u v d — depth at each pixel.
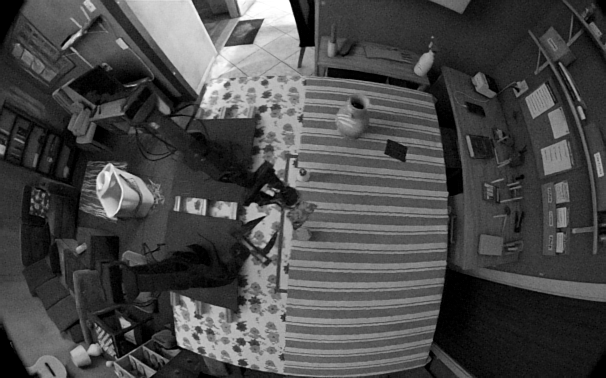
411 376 0.960
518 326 0.472
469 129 0.786
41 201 0.883
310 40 1.373
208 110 0.852
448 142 1.090
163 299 1.279
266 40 1.858
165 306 1.264
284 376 1.145
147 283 0.305
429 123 0.828
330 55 0.939
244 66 1.768
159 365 0.867
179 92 1.524
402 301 0.662
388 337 0.627
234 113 0.844
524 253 0.610
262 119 0.833
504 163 0.689
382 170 0.779
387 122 0.826
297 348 0.625
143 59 0.999
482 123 0.796
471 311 0.908
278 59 1.778
